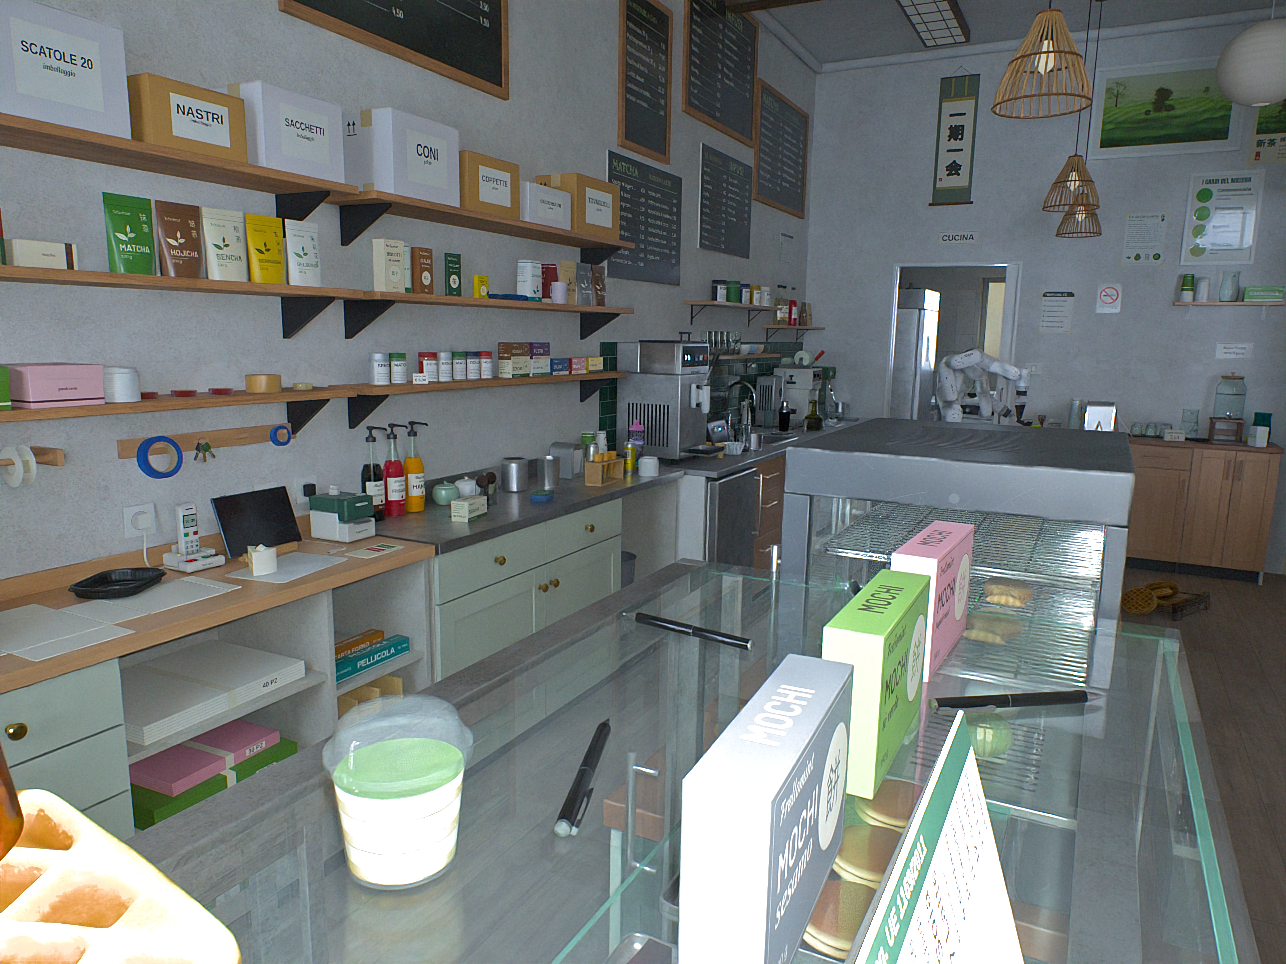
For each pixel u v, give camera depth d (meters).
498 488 3.648
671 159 4.885
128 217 2.108
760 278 6.283
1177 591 5.266
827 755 0.409
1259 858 2.682
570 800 0.488
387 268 2.839
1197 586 5.670
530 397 3.903
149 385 2.341
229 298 2.528
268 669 2.292
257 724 2.389
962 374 5.812
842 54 6.641
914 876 0.229
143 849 0.452
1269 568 6.040
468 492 3.358
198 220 2.276
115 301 2.240
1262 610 5.184
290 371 2.741
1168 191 5.985
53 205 2.089
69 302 2.142
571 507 3.351
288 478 2.774
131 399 2.126
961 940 0.255
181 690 2.151
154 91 2.047
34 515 2.118
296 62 2.652
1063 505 0.892
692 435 4.472
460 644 2.858
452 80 3.263
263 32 2.543
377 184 2.772
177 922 0.217
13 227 2.018
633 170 4.493
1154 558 5.970
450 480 3.448
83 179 2.143
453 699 0.642
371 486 2.937
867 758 0.510
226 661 2.341
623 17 4.246
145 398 2.201
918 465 0.952
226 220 2.347
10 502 2.068
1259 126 5.706
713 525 4.277
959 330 10.225
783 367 6.531
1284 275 5.762
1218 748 3.406
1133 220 6.103
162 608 2.020
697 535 4.295
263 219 2.450
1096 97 6.076
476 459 3.606
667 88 4.729
